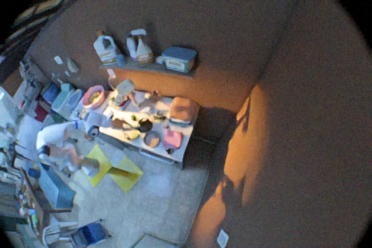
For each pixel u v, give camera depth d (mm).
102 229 1226
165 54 615
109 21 508
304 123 235
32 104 1445
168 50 635
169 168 1790
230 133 1168
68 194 1336
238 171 661
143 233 1286
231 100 971
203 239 719
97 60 914
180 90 1073
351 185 52
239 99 925
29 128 2123
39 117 1794
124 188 1639
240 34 466
